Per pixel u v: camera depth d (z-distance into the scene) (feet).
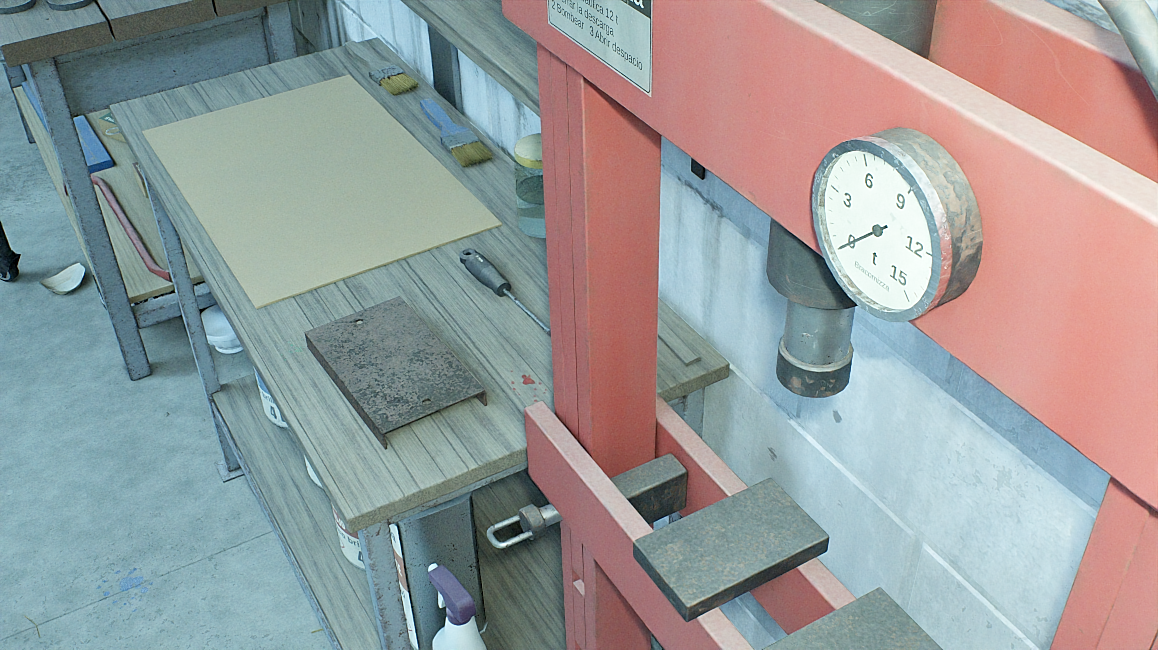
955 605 4.101
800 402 4.567
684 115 2.308
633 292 3.290
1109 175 1.514
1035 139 1.589
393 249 5.375
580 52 2.600
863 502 4.395
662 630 3.304
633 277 3.259
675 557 3.140
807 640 2.921
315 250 5.384
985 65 2.012
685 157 4.711
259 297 5.112
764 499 3.296
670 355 4.762
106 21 7.348
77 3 7.485
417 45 6.951
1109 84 1.804
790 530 3.204
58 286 9.998
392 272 5.257
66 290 9.949
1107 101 1.817
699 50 2.186
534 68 4.151
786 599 3.300
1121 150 1.824
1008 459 3.614
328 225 5.544
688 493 3.634
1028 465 3.544
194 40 8.036
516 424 4.466
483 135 6.208
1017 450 3.578
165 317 8.865
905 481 4.126
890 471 4.186
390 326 4.818
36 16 7.428
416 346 4.713
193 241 5.490
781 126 2.042
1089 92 1.841
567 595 4.226
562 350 3.498
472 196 5.713
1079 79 1.850
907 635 2.925
